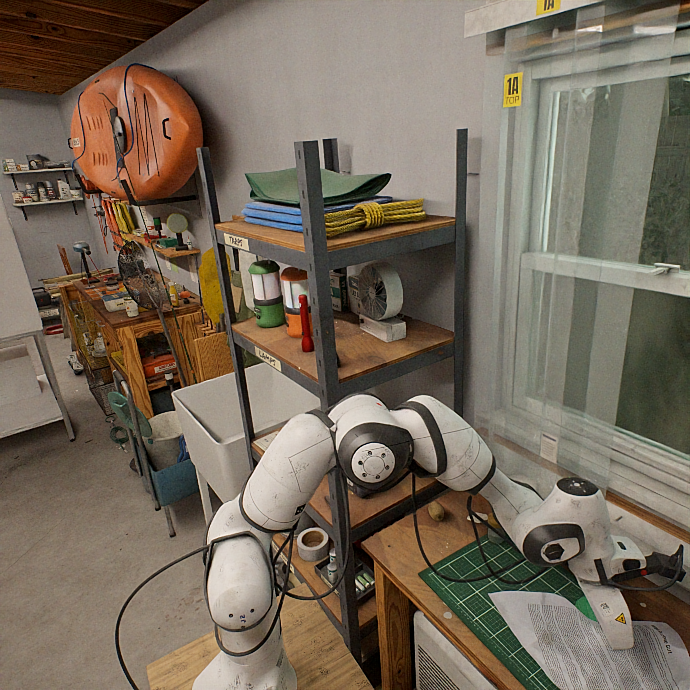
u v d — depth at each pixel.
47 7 2.720
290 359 1.360
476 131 1.289
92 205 5.836
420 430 0.851
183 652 1.148
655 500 1.135
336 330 1.541
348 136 1.713
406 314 1.710
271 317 1.591
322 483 1.572
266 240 1.268
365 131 1.635
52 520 2.843
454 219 1.312
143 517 2.804
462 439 0.865
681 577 0.978
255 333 1.565
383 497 1.493
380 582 1.426
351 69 1.613
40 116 5.799
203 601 2.264
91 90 3.381
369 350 1.380
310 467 0.847
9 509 2.962
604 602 0.953
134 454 2.686
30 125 5.770
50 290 4.949
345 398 0.944
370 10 1.481
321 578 1.687
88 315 4.240
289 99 1.947
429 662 1.474
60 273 6.300
